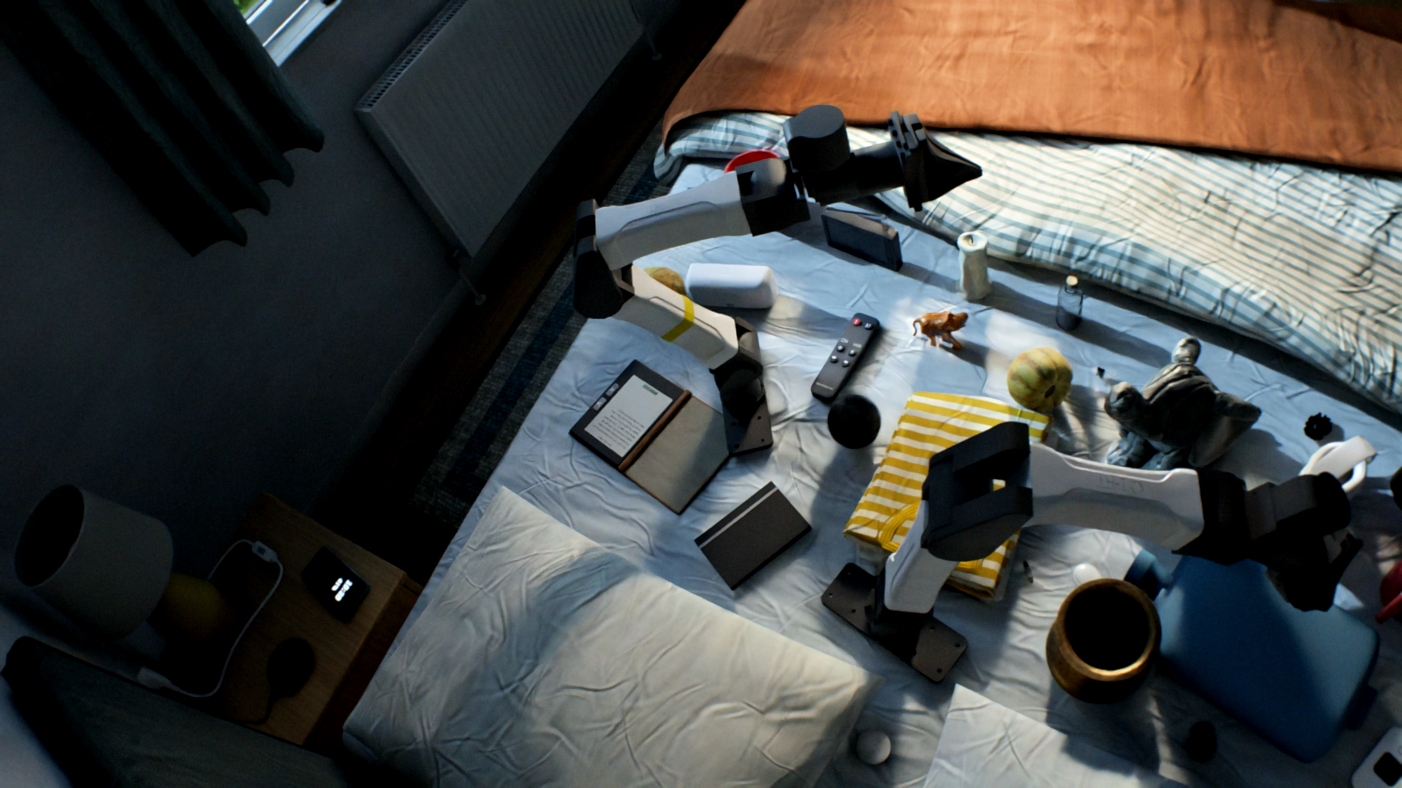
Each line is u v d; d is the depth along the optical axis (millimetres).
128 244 1603
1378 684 907
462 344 2435
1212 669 945
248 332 1925
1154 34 1475
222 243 1801
